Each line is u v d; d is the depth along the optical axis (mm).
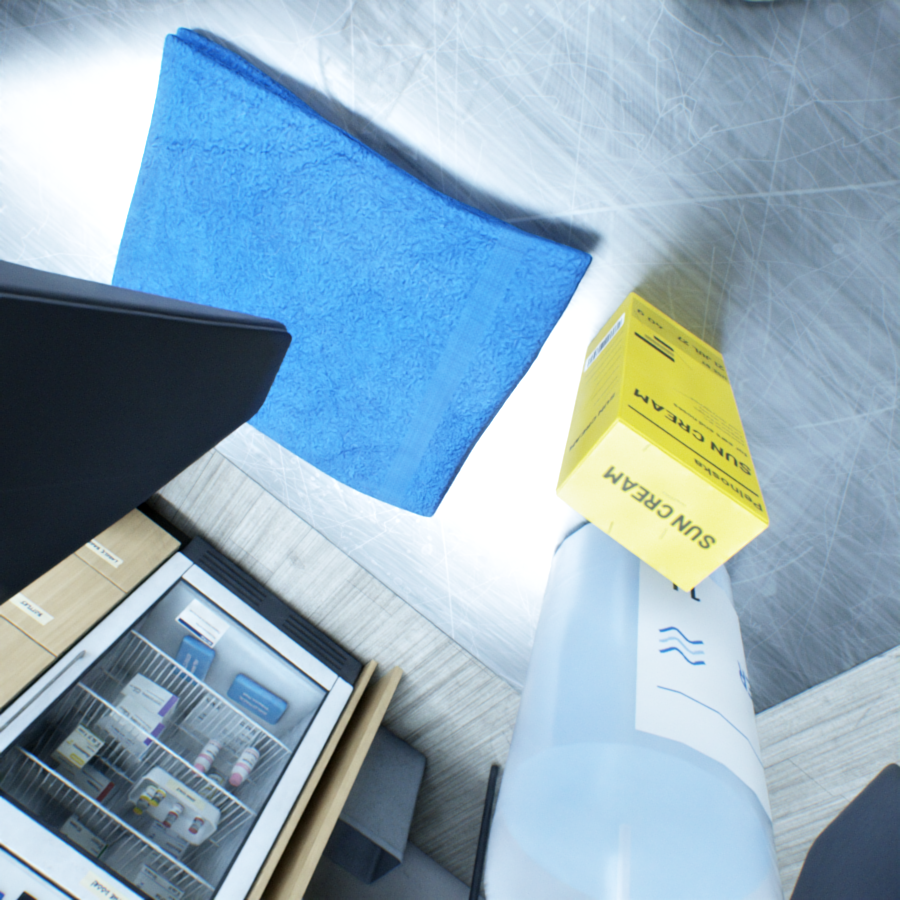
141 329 58
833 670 300
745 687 227
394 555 344
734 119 215
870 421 246
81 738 1224
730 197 225
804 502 267
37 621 1292
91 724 1249
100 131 282
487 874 186
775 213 224
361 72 241
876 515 261
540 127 232
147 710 1326
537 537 313
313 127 235
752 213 226
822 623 290
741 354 248
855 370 239
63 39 268
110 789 1199
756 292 237
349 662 1722
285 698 1526
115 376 59
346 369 276
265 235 259
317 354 276
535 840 171
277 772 1403
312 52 243
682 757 180
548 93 227
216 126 244
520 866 171
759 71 207
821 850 54
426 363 264
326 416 291
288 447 307
